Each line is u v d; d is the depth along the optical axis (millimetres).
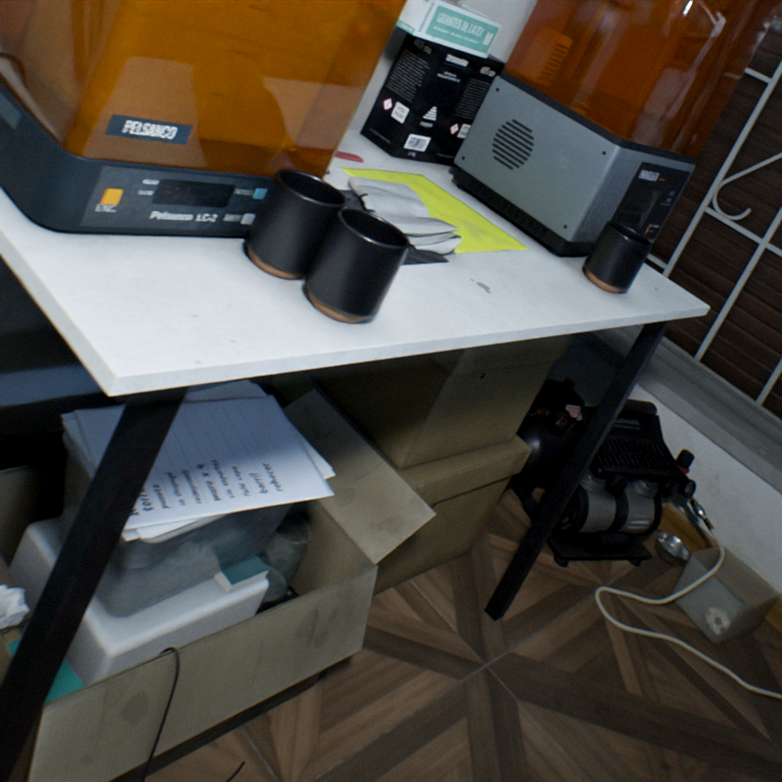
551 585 1873
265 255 895
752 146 2521
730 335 2493
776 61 2512
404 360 1546
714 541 2219
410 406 1527
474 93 1668
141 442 735
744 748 1677
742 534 2190
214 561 1258
